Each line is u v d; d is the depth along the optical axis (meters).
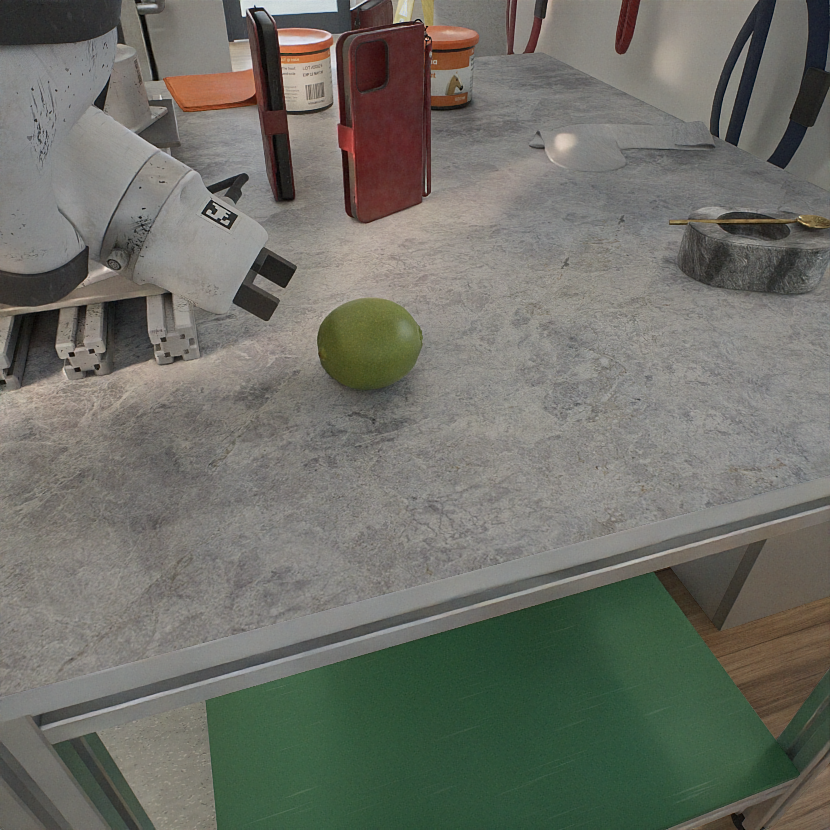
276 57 0.627
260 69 0.628
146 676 0.320
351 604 0.336
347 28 5.536
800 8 0.886
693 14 1.066
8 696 0.299
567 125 0.921
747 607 1.280
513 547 0.362
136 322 0.534
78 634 0.321
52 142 0.304
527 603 0.407
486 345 0.510
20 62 0.274
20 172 0.297
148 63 1.339
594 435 0.432
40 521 0.375
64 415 0.446
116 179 0.373
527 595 0.401
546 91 1.052
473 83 1.087
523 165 0.804
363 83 0.614
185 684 0.354
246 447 0.422
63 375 0.480
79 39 0.290
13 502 0.386
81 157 0.368
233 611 0.331
